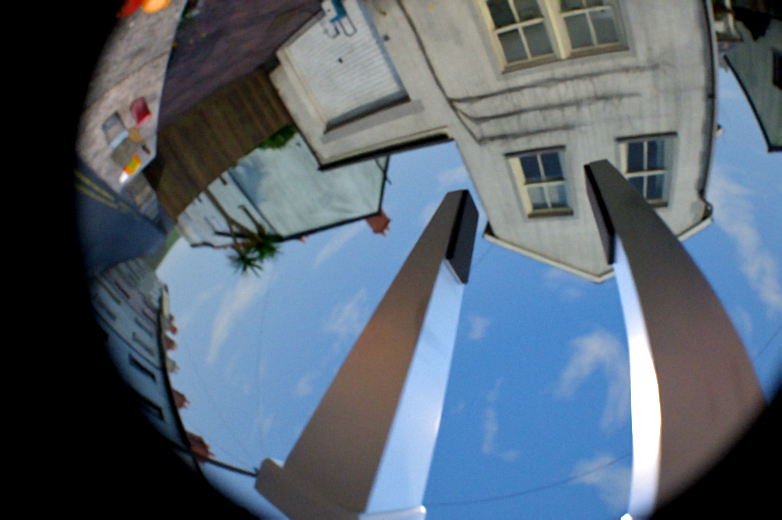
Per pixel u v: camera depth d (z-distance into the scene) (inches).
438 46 139.05
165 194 114.20
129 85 12.41
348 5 144.62
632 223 2.15
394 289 2.64
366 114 198.01
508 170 179.81
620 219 2.25
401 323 2.24
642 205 2.26
